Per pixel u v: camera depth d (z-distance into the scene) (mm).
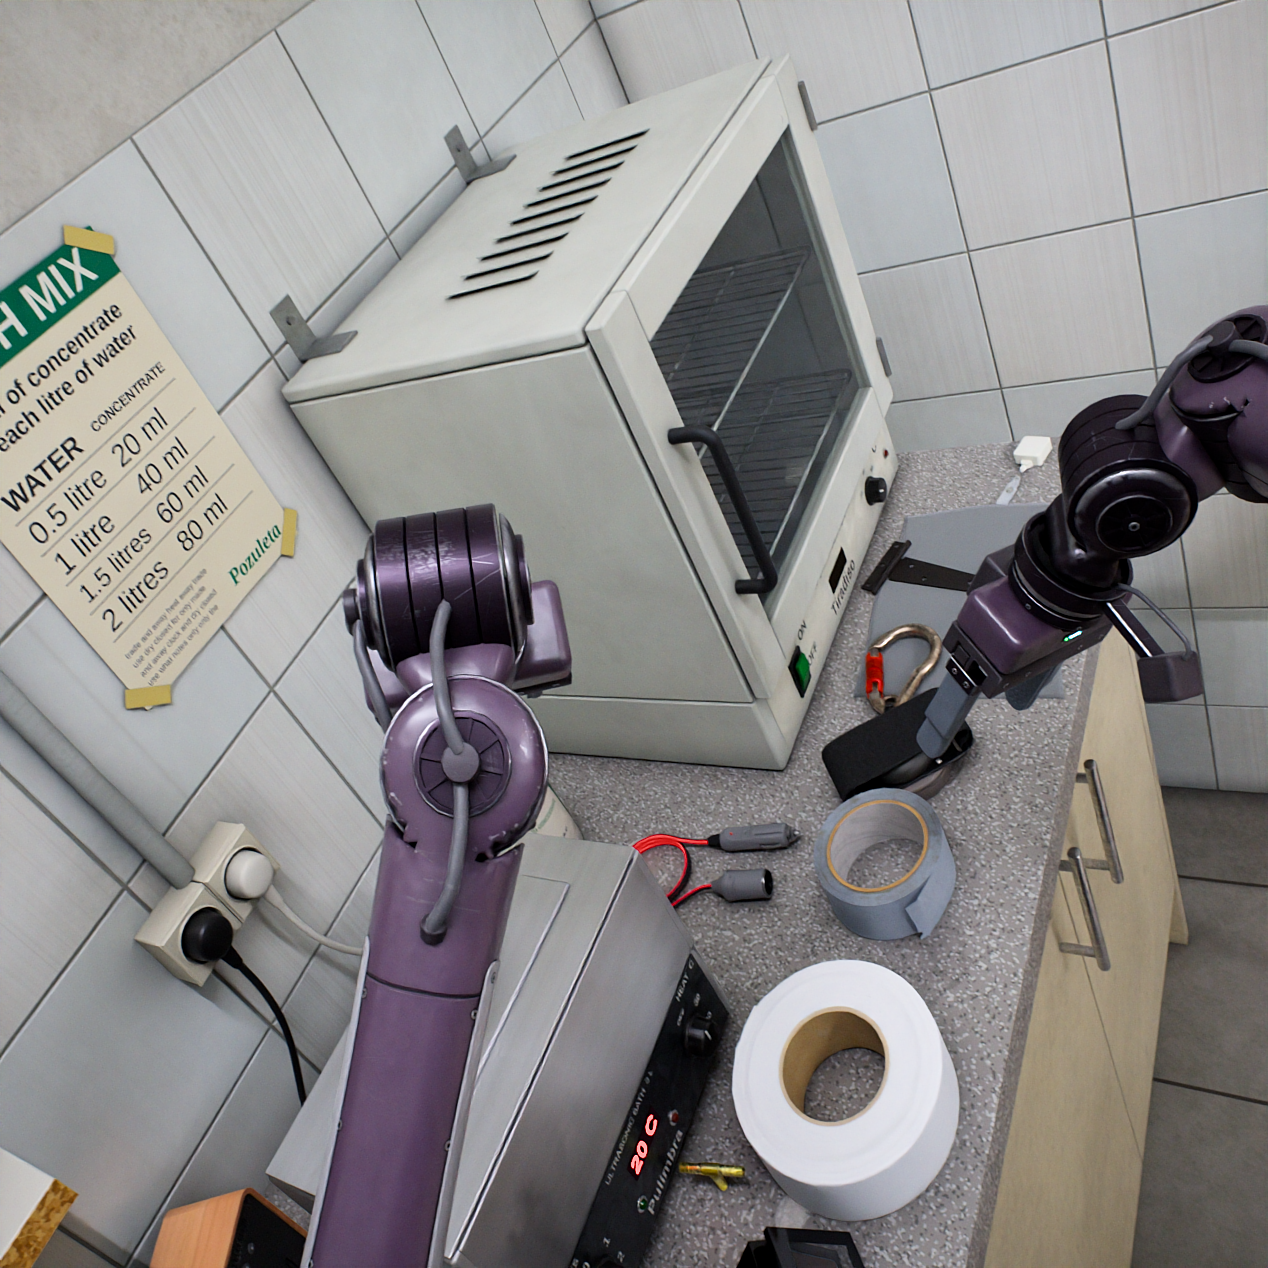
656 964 805
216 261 962
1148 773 1463
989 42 1246
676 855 1052
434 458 971
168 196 927
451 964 432
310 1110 750
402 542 468
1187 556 1586
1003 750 971
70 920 849
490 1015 734
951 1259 712
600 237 910
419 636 465
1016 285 1424
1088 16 1187
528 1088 690
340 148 1080
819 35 1321
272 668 1005
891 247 1463
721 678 1006
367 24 1109
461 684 452
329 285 1065
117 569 882
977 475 1249
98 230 875
